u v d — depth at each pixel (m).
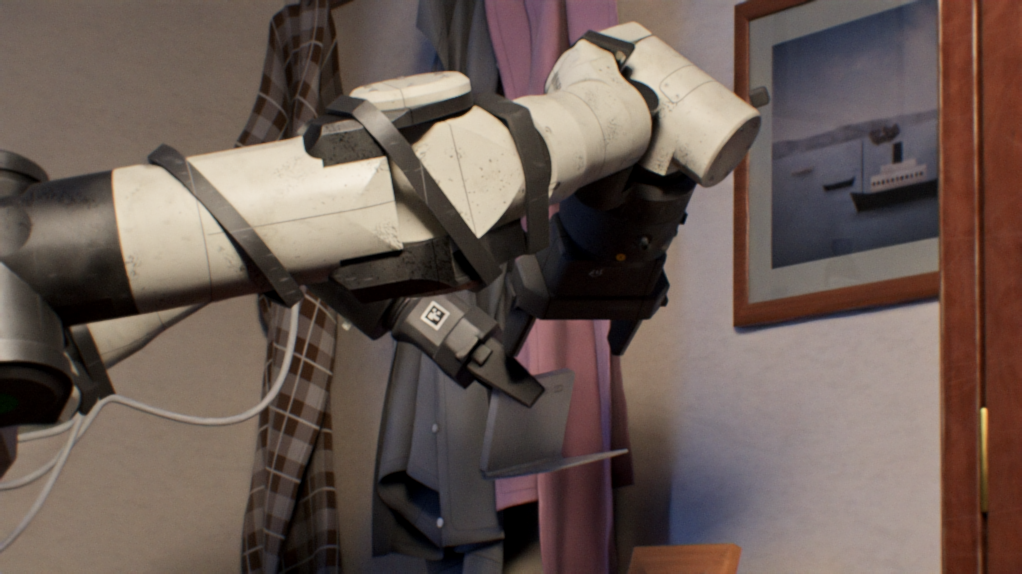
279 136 2.922
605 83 1.571
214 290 1.414
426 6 2.625
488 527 2.471
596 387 2.438
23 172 1.423
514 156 1.452
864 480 2.108
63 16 2.960
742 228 2.266
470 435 2.486
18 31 2.923
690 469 2.317
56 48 2.950
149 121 3.010
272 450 2.836
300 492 2.889
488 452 1.876
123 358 1.943
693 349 2.334
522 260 1.769
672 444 2.345
